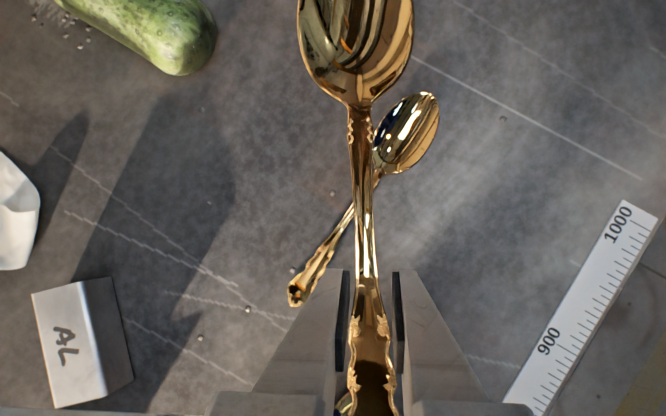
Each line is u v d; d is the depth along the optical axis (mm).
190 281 373
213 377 367
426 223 356
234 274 369
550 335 342
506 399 343
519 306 347
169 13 329
